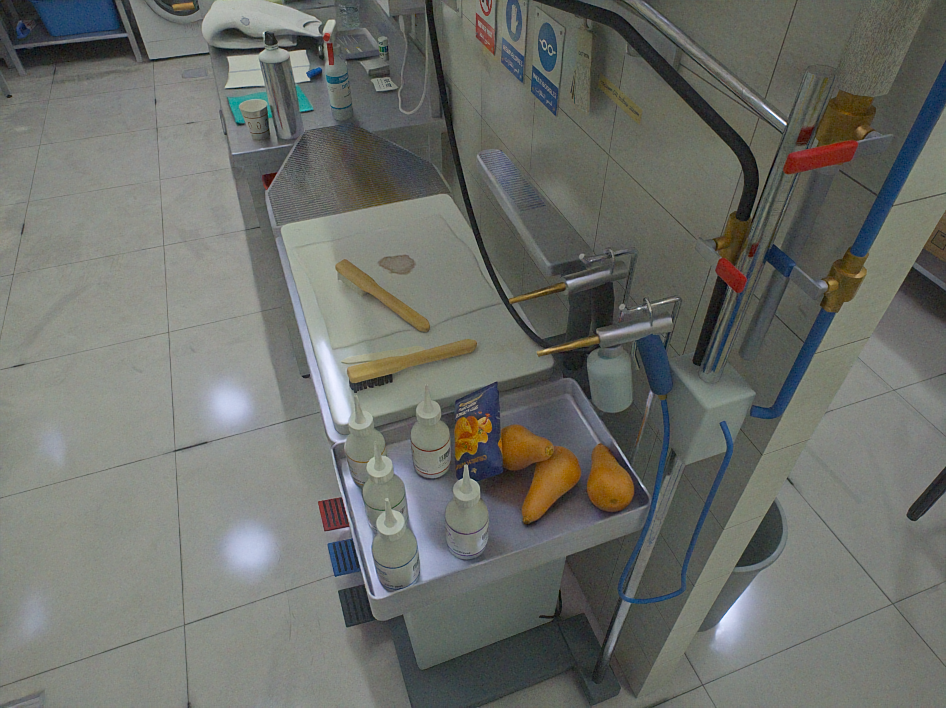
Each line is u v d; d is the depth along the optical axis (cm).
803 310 77.0
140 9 418.3
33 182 331.8
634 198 105.9
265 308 263.9
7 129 372.0
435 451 94.4
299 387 233.7
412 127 183.6
